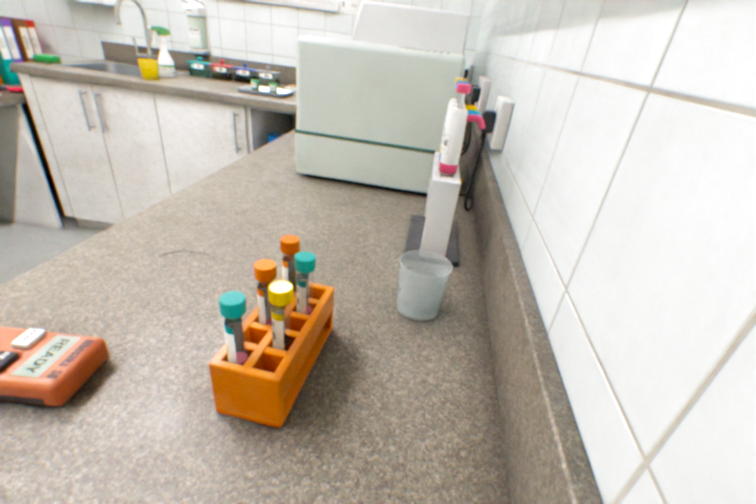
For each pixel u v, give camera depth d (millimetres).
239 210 717
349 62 777
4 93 1952
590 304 269
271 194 800
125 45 2309
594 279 270
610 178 272
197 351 407
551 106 450
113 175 2109
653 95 235
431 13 1178
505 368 385
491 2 1567
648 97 240
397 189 912
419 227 715
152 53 2252
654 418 185
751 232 149
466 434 356
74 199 2219
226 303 293
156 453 309
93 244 563
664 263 197
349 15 2084
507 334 400
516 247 479
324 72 793
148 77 1868
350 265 591
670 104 216
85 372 353
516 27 810
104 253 546
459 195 894
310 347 381
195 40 2179
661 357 187
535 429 281
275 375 314
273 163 978
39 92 1936
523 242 469
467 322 501
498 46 1069
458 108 535
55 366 337
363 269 585
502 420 365
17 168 2151
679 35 219
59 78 1861
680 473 163
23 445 303
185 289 495
